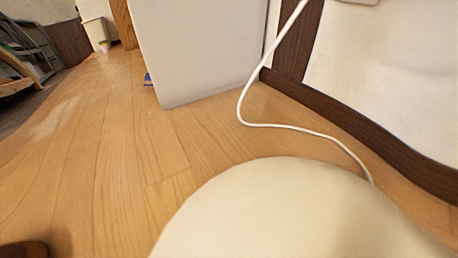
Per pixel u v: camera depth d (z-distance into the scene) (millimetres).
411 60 122
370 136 201
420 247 82
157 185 182
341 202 116
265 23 314
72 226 134
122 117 303
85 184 181
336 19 184
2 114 974
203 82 319
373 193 126
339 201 117
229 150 223
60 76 1774
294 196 126
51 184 175
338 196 122
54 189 169
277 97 338
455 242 107
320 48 231
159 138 248
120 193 173
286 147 222
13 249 97
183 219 126
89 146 239
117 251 122
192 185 182
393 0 116
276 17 281
